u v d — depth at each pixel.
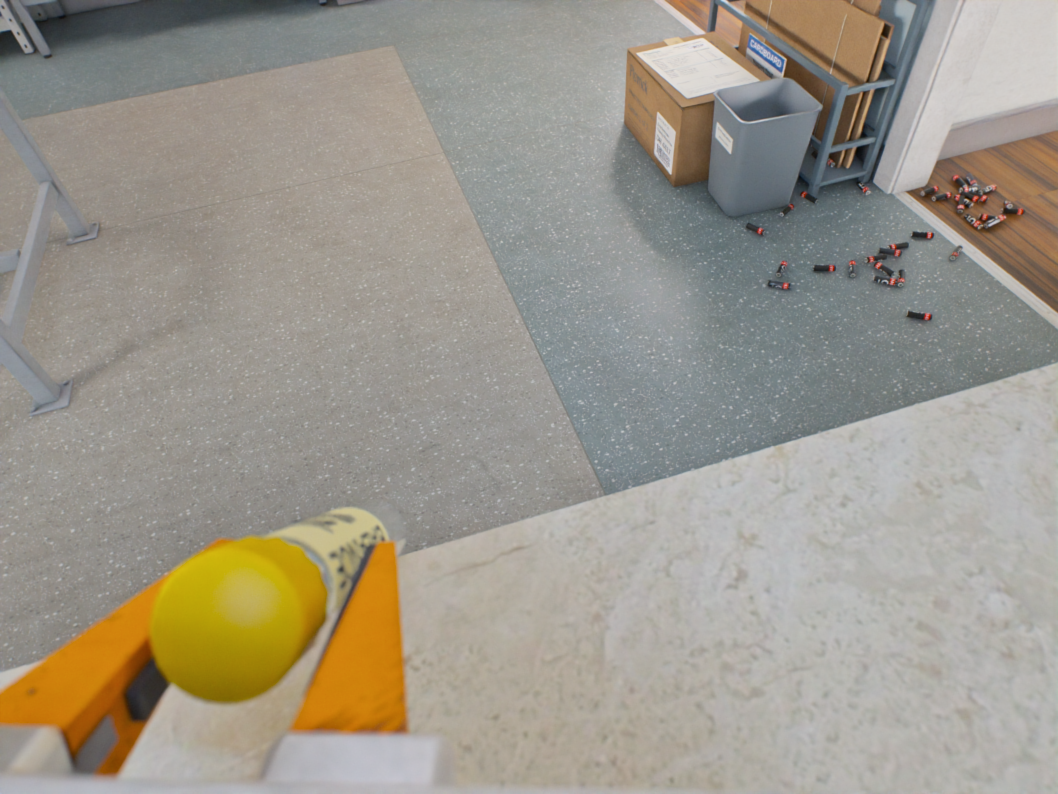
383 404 1.453
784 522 0.255
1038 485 0.258
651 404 1.405
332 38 2.733
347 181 2.033
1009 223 1.706
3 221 2.018
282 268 1.781
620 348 1.514
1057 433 0.273
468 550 0.256
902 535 0.249
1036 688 0.212
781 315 1.548
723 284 1.628
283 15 2.929
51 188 1.793
